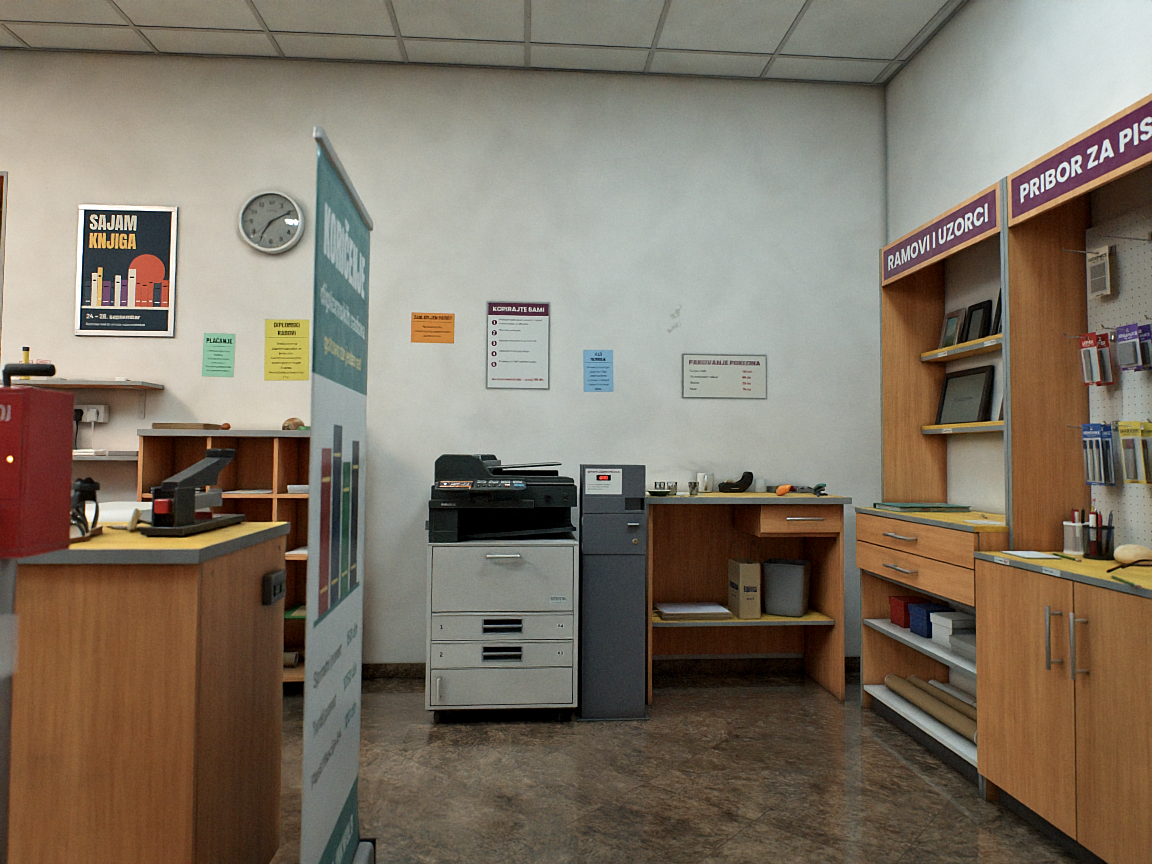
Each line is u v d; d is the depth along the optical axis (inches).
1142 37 90.99
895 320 132.62
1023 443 96.74
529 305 149.73
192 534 66.61
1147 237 88.60
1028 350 97.30
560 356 150.08
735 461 151.85
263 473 144.07
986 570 93.84
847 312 154.84
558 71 152.37
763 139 155.00
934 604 120.67
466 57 147.60
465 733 116.55
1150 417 87.99
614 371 150.76
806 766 104.86
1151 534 87.66
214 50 145.26
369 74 149.51
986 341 113.63
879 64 149.02
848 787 98.23
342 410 66.42
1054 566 83.40
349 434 69.70
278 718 76.28
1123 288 92.17
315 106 148.46
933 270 133.51
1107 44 96.57
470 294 149.24
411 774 101.45
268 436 132.10
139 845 56.11
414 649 145.69
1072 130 102.82
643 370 151.21
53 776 55.85
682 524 149.59
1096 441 91.61
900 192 150.57
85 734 56.14
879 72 152.15
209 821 59.47
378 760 105.99
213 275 145.70
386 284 148.10
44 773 55.82
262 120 147.58
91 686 56.32
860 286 155.27
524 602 120.29
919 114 143.40
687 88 154.23
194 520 67.78
